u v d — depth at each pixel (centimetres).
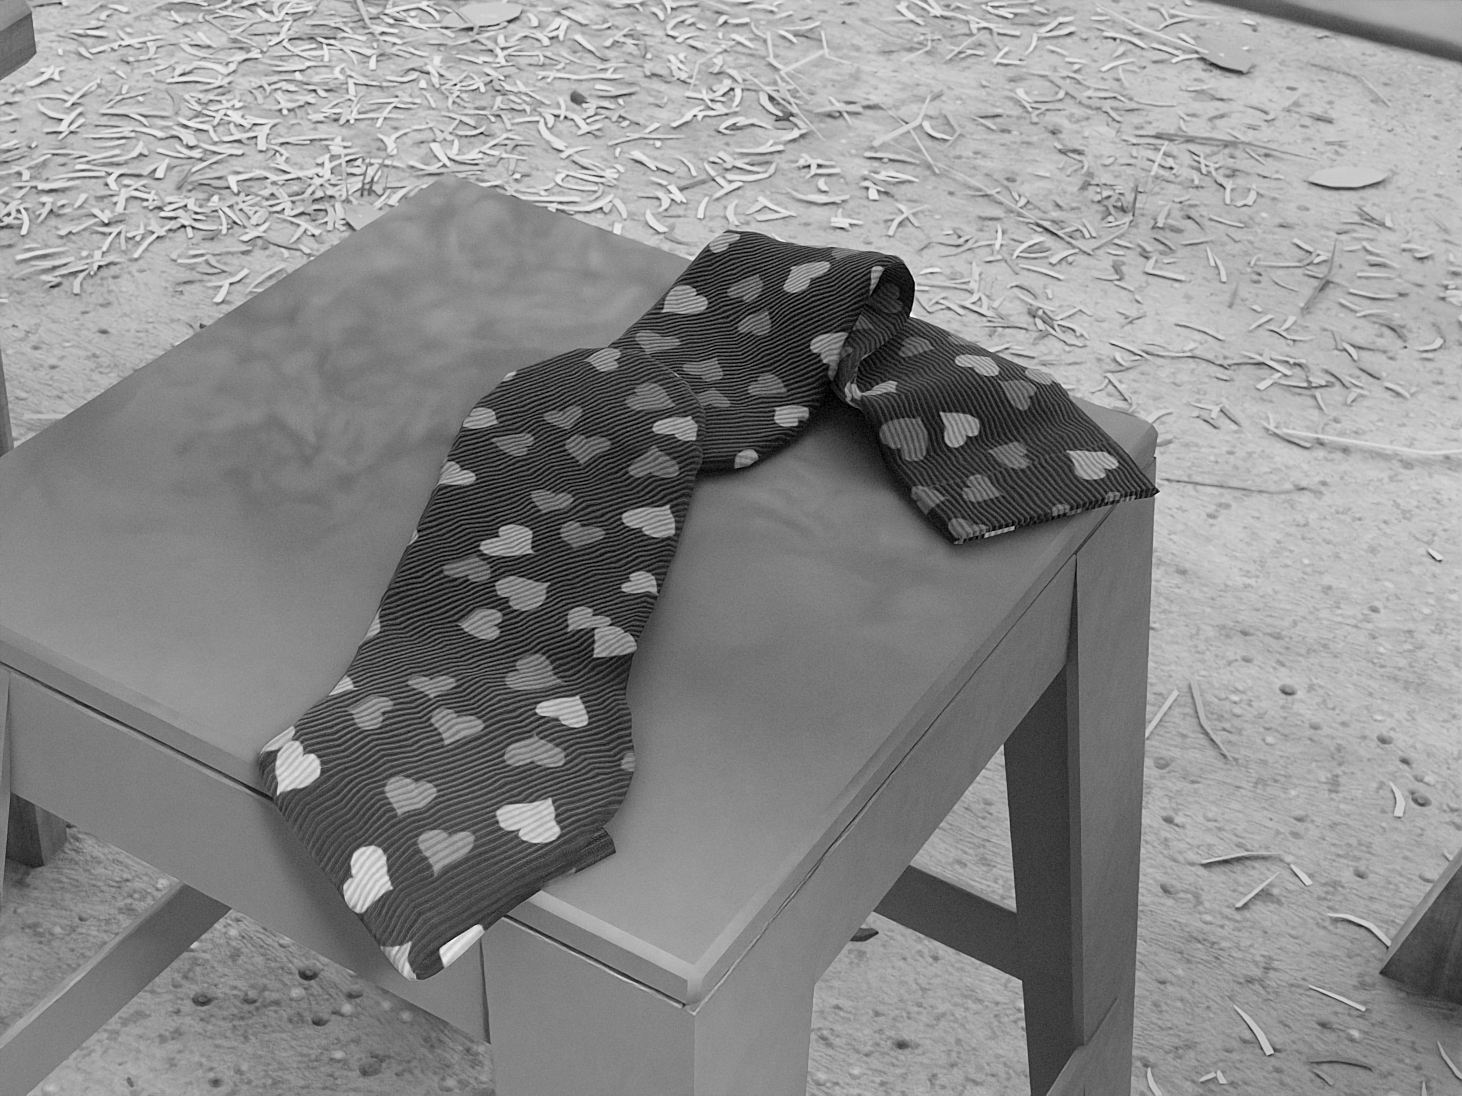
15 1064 81.0
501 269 77.8
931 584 65.4
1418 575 136.6
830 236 164.8
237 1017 104.6
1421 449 147.5
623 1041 55.4
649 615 62.9
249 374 71.9
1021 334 155.6
